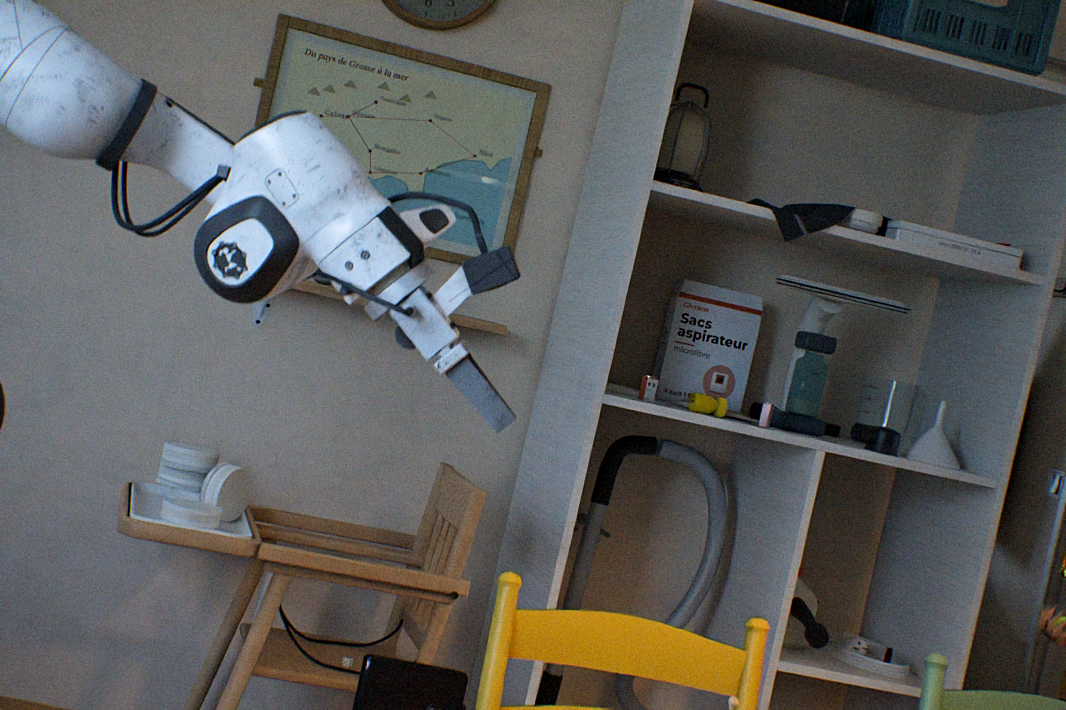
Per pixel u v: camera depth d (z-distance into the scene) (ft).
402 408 11.161
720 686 7.289
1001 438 10.654
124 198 5.298
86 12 10.539
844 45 10.453
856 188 11.775
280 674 9.466
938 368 11.647
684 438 11.621
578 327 10.610
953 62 10.335
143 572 10.858
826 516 11.899
